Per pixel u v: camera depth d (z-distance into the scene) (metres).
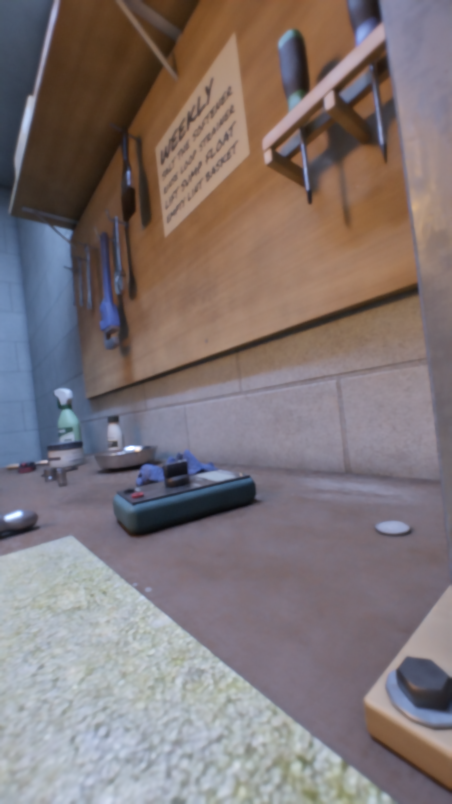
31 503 0.486
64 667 0.137
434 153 0.095
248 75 0.506
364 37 0.302
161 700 0.116
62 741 0.103
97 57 0.684
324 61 0.407
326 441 0.480
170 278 0.732
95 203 1.040
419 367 0.375
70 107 0.788
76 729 0.107
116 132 0.874
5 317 2.150
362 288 0.398
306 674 0.122
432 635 0.118
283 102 0.461
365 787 0.082
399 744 0.088
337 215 0.414
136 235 0.841
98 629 0.161
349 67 0.308
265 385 0.564
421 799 0.079
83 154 0.933
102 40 0.654
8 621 0.176
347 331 0.439
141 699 0.117
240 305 0.566
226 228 0.576
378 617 0.149
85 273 1.167
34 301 1.987
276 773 0.087
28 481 0.724
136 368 0.907
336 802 0.079
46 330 1.800
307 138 0.385
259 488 0.423
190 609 0.173
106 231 0.990
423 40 0.094
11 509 0.460
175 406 0.801
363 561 0.203
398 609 0.153
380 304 0.402
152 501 0.303
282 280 0.491
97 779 0.091
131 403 1.001
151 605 0.178
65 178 1.015
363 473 0.439
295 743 0.095
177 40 0.664
